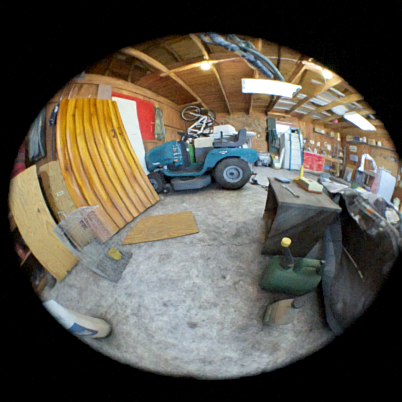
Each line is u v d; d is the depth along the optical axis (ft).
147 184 4.044
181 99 6.304
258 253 1.765
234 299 1.045
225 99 6.235
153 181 5.124
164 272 1.536
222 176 4.584
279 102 5.532
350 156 5.431
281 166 11.964
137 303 0.906
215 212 3.261
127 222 2.976
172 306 0.963
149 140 5.805
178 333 0.542
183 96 5.763
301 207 1.061
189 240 2.273
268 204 2.480
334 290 0.375
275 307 0.622
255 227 2.457
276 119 9.270
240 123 11.047
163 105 5.693
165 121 6.721
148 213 3.531
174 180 5.111
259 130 11.041
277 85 2.554
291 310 0.417
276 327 0.456
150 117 5.144
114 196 2.677
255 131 11.291
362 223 0.455
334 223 0.936
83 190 1.763
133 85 2.246
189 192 5.094
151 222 2.955
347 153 6.007
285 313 0.427
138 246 2.108
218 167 4.382
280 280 0.885
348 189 0.805
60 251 0.896
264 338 0.342
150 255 1.885
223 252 1.905
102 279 1.135
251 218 2.809
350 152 5.291
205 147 6.948
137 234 2.464
